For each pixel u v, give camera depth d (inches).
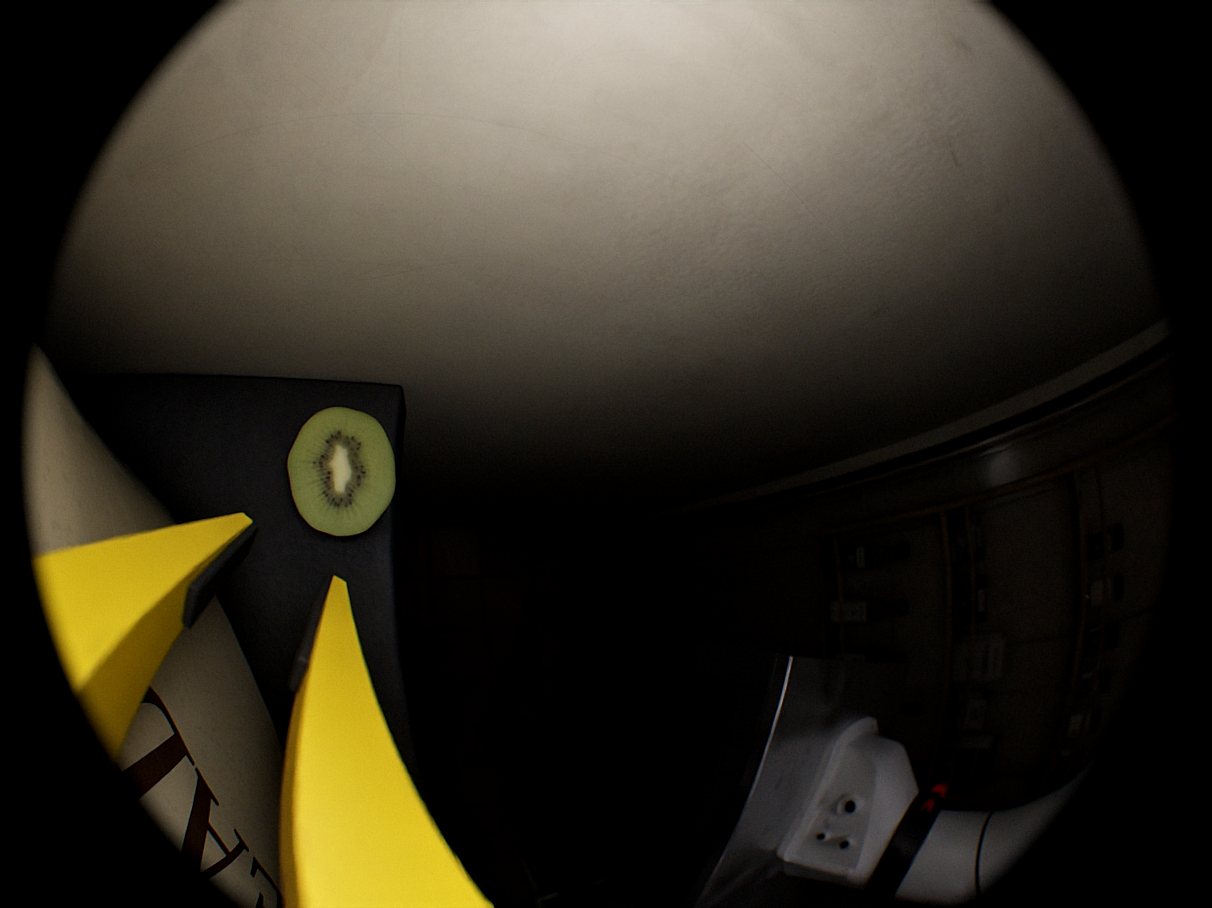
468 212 3.59
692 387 9.30
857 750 8.38
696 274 5.11
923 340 6.72
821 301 5.66
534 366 7.59
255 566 4.65
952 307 5.19
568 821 29.81
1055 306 3.75
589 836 24.71
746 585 39.05
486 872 21.86
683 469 19.88
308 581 5.21
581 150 2.99
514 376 7.93
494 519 39.57
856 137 2.40
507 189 3.37
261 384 5.57
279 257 3.21
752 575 38.43
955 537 17.05
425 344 6.21
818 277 5.01
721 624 41.20
